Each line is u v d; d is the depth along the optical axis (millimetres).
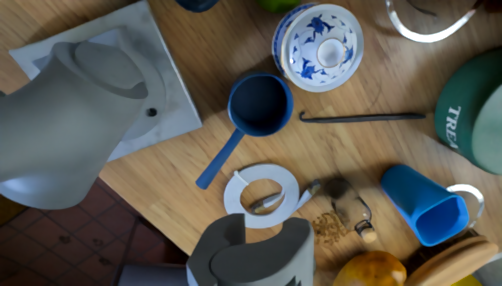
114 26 280
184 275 1196
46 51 281
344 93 360
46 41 278
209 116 349
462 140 346
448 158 425
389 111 379
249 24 312
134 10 277
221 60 324
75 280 1579
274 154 383
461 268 462
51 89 169
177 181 381
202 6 196
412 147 408
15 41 290
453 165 432
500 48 357
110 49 202
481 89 321
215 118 351
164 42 296
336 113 370
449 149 418
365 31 332
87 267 1551
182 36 308
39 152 162
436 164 427
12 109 156
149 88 293
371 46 340
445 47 352
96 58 187
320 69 278
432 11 332
